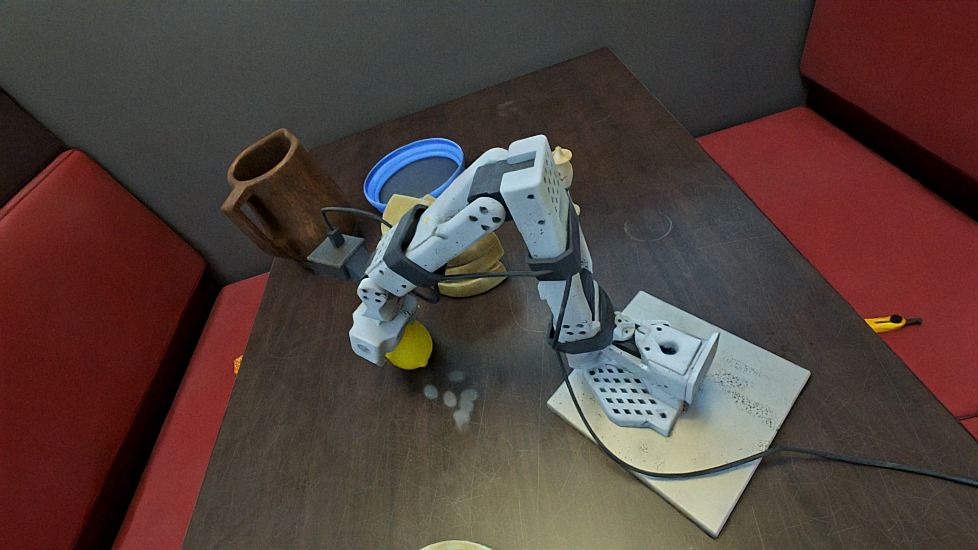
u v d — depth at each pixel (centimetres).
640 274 49.0
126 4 74.7
